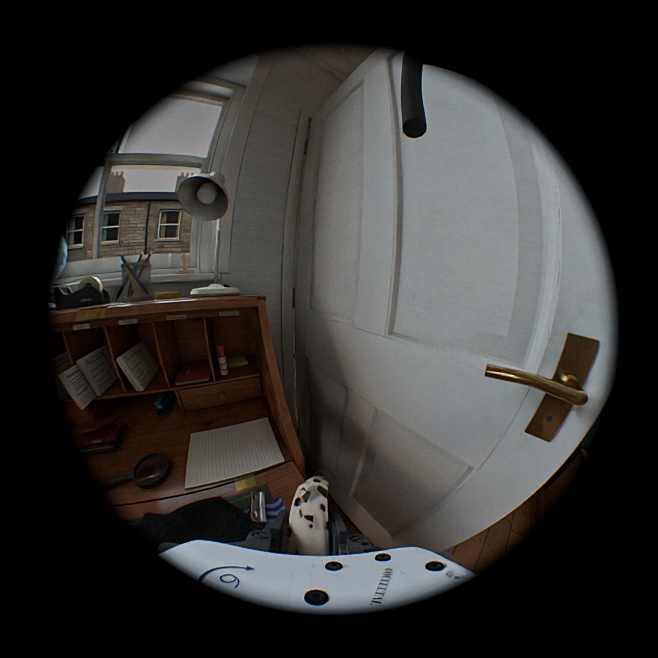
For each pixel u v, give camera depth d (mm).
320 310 536
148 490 119
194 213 267
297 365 719
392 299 305
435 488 229
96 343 212
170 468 178
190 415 330
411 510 269
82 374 144
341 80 404
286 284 624
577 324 76
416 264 255
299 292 627
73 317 112
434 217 210
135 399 302
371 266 333
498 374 125
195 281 432
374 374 357
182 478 171
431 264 233
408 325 288
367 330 363
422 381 263
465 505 165
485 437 166
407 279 278
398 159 230
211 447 257
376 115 222
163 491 132
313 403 642
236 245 486
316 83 363
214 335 483
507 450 135
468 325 197
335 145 361
